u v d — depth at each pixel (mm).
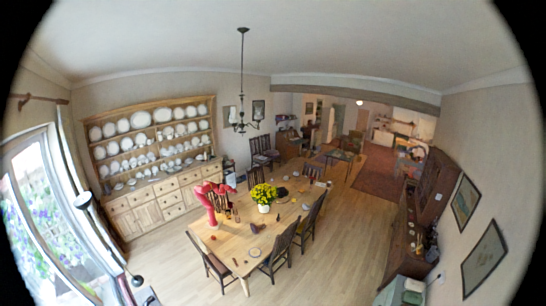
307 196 2736
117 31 607
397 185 4529
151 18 664
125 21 539
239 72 3834
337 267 2203
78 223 1057
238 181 4624
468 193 939
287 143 5601
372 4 567
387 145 8743
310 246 2640
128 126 2181
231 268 1474
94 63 920
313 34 1316
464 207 955
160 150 2854
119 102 1957
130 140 2292
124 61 1348
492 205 481
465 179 1066
